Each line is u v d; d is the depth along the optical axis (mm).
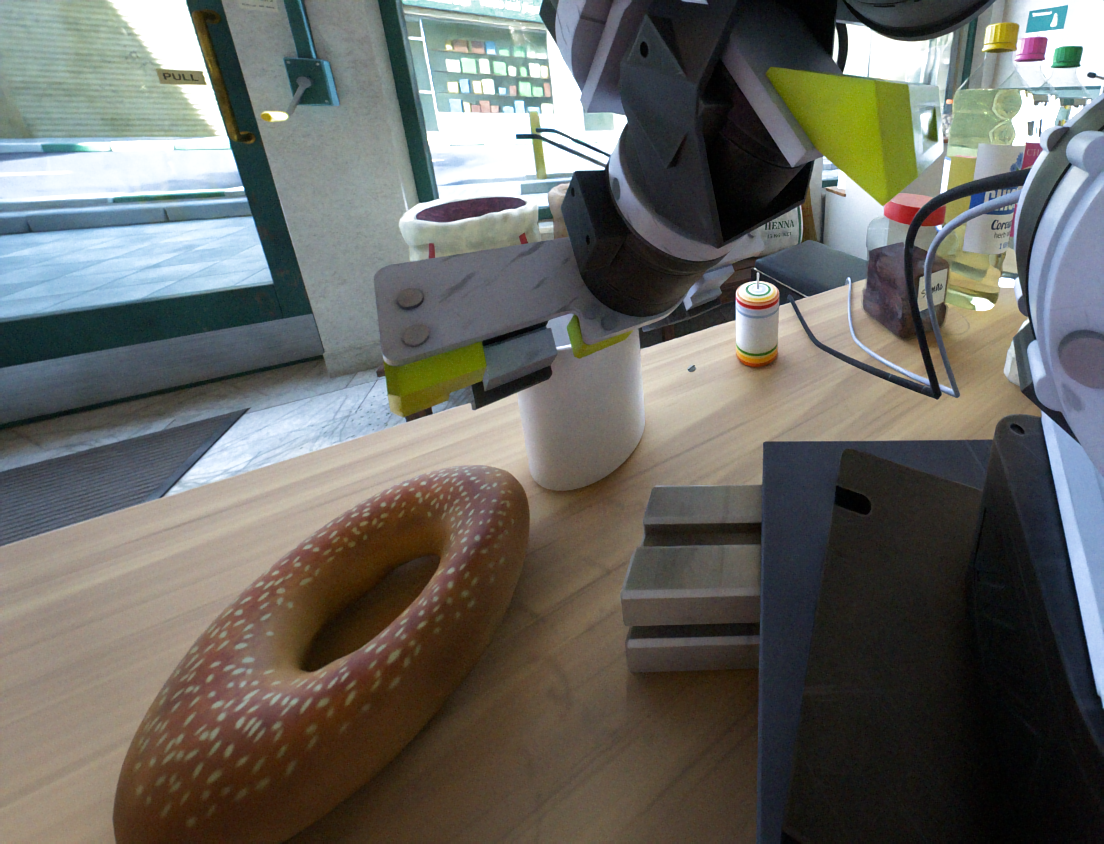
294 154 1218
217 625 122
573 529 185
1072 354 54
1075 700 60
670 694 134
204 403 1229
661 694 134
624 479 211
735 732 126
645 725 127
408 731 113
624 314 145
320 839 105
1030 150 419
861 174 71
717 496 162
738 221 112
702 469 218
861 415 261
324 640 143
